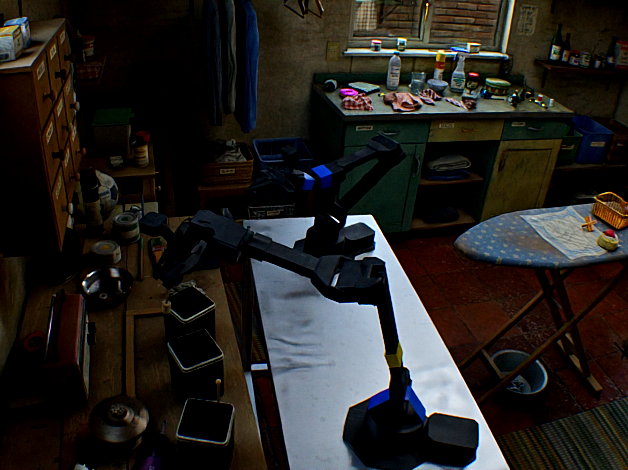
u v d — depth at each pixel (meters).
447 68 3.407
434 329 1.415
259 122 3.371
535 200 3.403
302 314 1.468
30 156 1.102
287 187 1.451
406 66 3.350
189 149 3.377
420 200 3.587
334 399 1.208
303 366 1.299
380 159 1.670
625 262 3.186
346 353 1.339
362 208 3.162
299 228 1.855
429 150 3.336
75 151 1.567
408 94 2.983
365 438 1.100
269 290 1.558
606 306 2.799
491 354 2.509
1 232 1.180
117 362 1.288
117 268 1.561
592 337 2.579
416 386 1.239
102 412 1.064
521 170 3.247
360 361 1.314
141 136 2.741
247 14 2.615
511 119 3.025
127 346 1.319
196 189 3.476
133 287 1.549
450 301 2.872
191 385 1.137
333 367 1.297
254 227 1.855
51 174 1.179
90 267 1.627
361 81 3.325
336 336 1.393
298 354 1.335
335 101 2.984
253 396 2.124
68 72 1.519
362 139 2.914
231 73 2.708
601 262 1.708
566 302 1.930
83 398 1.154
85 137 3.151
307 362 1.311
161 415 1.153
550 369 2.401
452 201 3.644
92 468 1.020
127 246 1.732
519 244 1.780
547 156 3.231
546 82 3.596
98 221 1.756
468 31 4.985
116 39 2.938
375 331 1.410
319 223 1.660
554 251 1.742
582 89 3.684
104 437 1.017
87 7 2.811
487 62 3.433
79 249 1.570
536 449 1.991
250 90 2.696
